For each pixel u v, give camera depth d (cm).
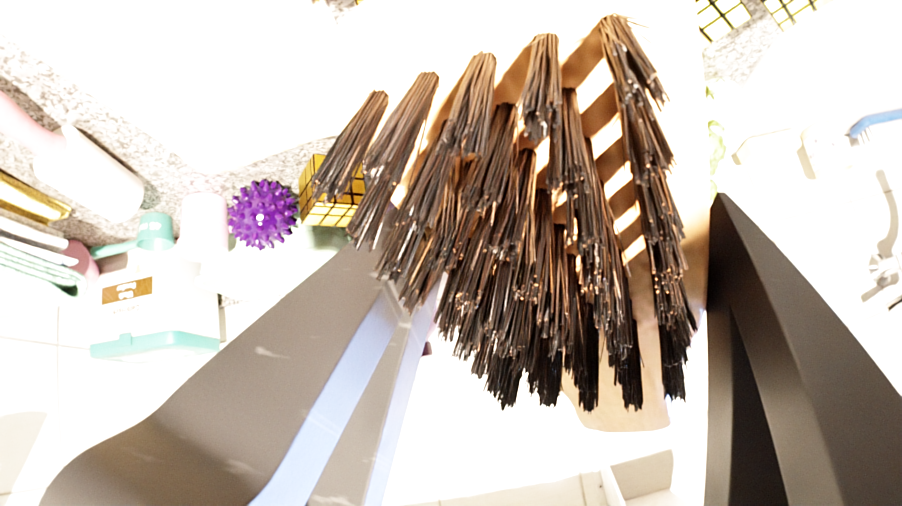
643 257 6.1
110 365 57.2
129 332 48.7
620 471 53.8
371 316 5.4
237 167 39.9
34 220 34.9
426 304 7.3
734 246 5.9
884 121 53.8
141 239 43.9
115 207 33.9
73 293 37.4
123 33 22.2
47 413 43.2
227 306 65.9
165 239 45.4
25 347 42.3
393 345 6.8
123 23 21.5
